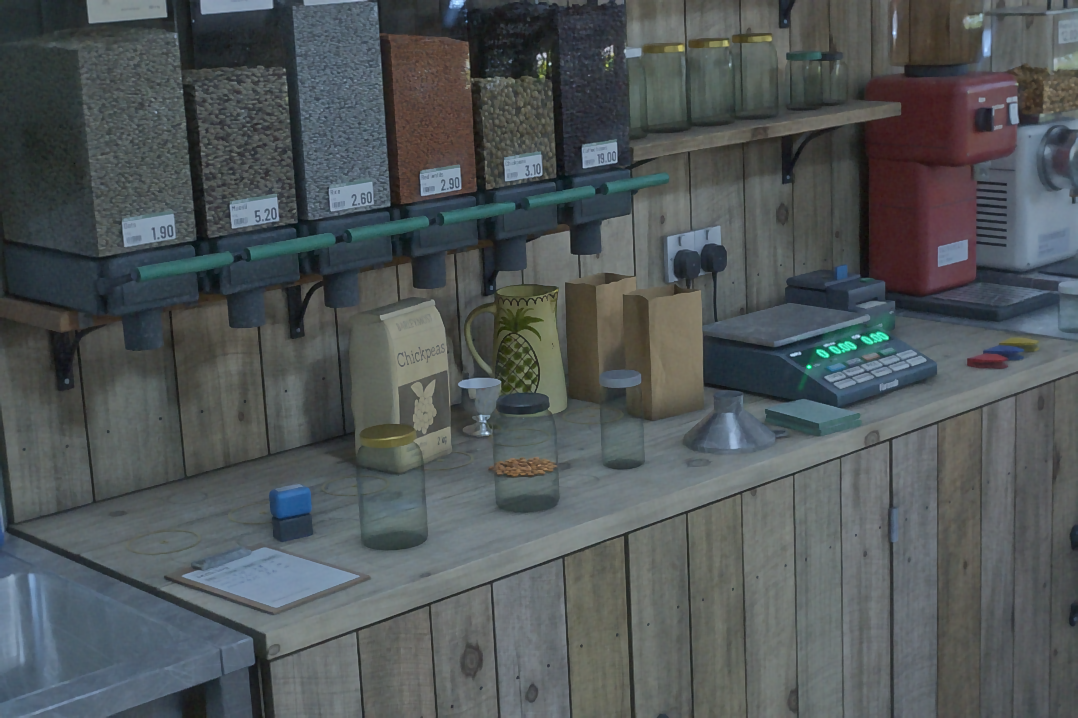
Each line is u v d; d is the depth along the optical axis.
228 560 2.393
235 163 2.456
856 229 3.814
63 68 2.314
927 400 3.023
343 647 2.252
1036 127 3.836
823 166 3.712
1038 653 3.354
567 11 2.832
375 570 2.352
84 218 2.348
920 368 3.110
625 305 2.989
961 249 3.751
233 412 2.831
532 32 2.780
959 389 3.081
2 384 2.564
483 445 2.891
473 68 2.976
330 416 2.958
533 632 2.470
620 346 3.125
